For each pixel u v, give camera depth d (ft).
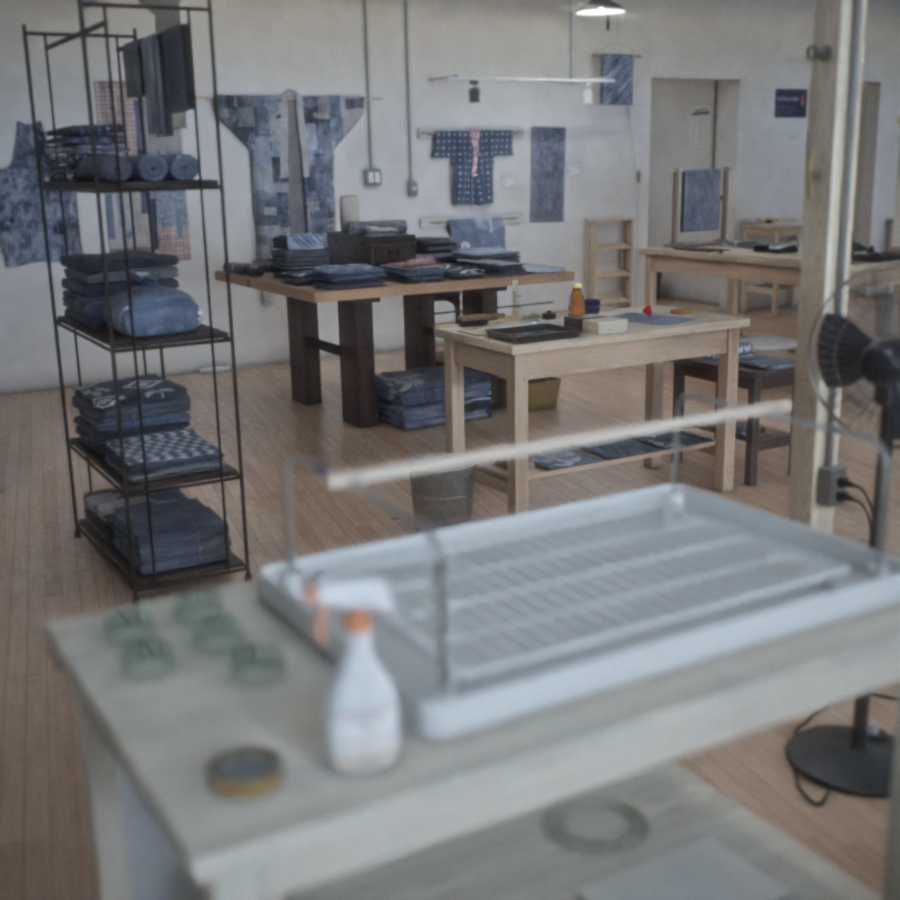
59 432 21.131
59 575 13.761
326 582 4.076
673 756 4.917
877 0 35.195
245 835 3.856
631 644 5.248
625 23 30.789
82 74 24.254
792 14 33.623
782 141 34.440
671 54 31.751
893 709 10.033
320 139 26.944
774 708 5.182
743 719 5.092
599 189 31.472
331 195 27.367
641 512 7.148
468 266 21.476
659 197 38.222
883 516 5.705
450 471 14.263
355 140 27.623
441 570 4.438
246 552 13.308
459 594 5.892
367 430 20.759
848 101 9.613
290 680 4.998
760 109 33.755
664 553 6.083
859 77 9.620
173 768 4.293
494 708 4.540
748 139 33.761
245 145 26.308
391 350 29.279
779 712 5.205
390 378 21.196
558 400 22.936
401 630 5.459
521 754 4.338
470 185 29.210
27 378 24.960
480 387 21.259
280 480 17.639
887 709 10.035
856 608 5.533
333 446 19.656
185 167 12.365
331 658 5.183
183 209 25.885
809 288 10.078
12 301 24.483
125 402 13.740
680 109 36.764
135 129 25.005
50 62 23.895
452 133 28.638
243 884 3.919
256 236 26.812
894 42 35.920
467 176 29.137
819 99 9.692
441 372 21.557
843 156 9.715
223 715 4.695
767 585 5.922
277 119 26.362
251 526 15.448
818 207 9.865
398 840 4.270
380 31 27.374
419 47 27.958
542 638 5.334
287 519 5.788
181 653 5.297
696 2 31.813
